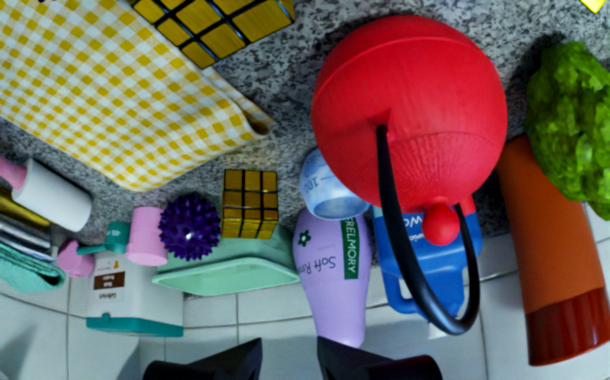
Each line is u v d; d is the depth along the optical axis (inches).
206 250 15.68
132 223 16.87
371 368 3.24
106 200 16.19
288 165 14.80
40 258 14.58
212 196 16.73
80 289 23.44
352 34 7.51
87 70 8.52
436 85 6.15
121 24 7.35
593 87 6.67
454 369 15.99
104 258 22.27
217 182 15.58
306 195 13.07
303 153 14.08
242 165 14.51
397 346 18.02
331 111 7.36
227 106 10.78
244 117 10.96
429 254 14.00
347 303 15.62
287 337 21.29
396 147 6.64
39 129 10.34
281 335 21.53
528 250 12.06
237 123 11.13
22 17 6.02
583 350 8.63
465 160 6.62
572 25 7.77
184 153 12.39
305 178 13.01
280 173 15.33
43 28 6.67
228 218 13.63
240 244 17.26
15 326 16.72
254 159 14.18
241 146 12.29
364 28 7.31
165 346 25.61
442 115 6.21
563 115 7.70
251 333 22.56
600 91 6.52
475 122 6.32
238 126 11.18
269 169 14.96
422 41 6.36
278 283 21.12
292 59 9.63
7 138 10.49
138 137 11.79
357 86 6.76
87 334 22.56
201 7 5.42
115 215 17.84
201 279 23.31
